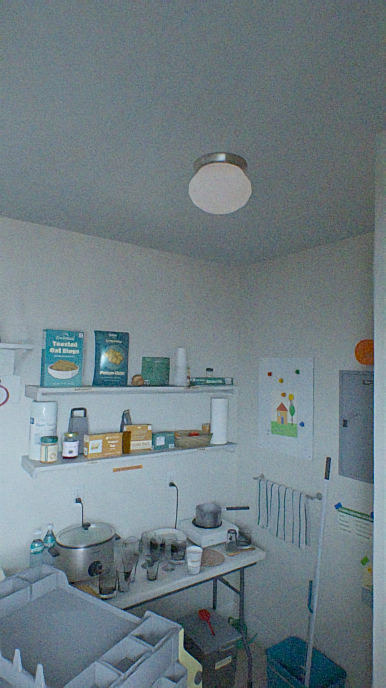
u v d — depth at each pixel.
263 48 0.919
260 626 2.587
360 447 2.050
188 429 2.648
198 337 2.716
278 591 2.494
